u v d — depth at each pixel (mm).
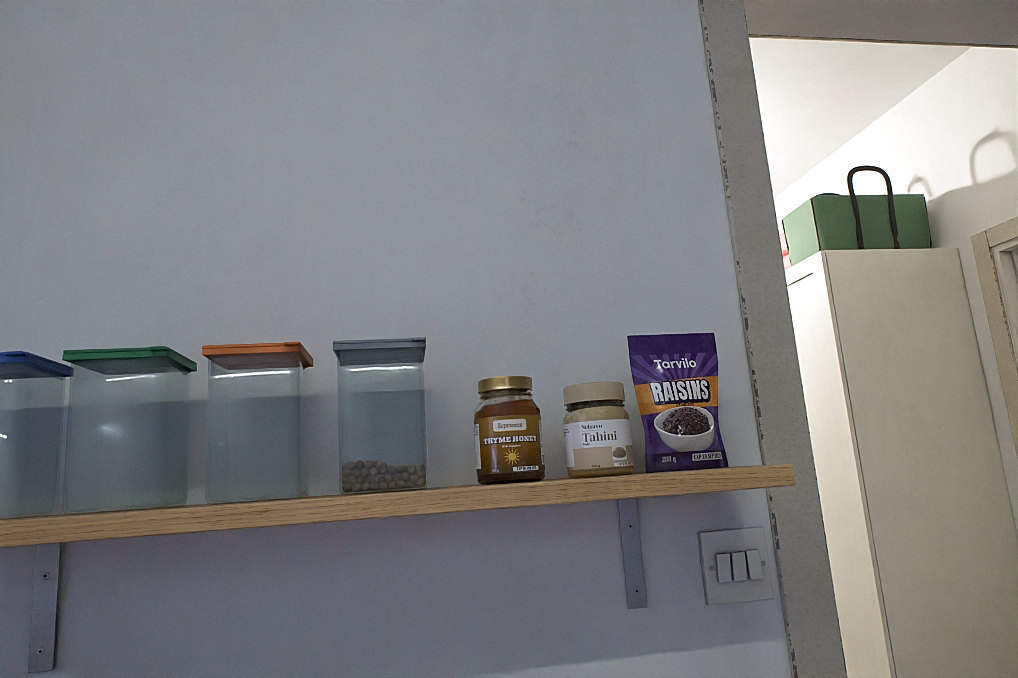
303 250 825
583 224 890
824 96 2736
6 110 804
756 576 811
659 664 790
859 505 2297
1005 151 2342
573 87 930
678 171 929
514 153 896
